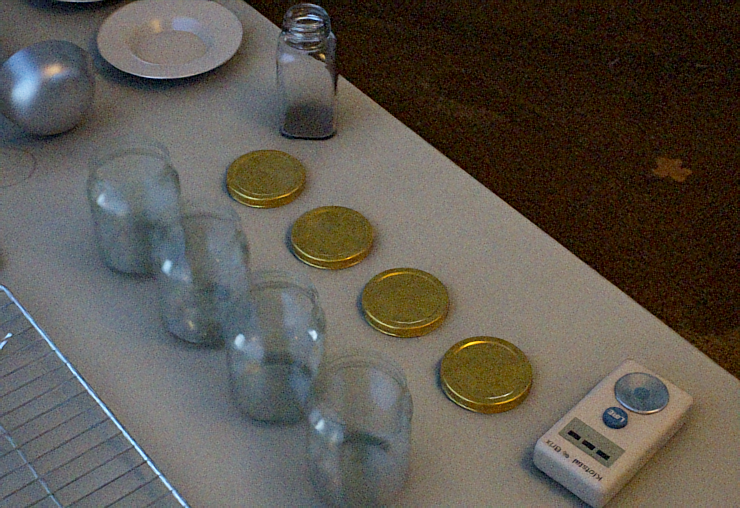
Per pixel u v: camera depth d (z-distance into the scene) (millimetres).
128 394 932
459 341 963
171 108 1182
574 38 2792
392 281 1009
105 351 962
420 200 1095
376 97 2622
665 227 2349
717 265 2279
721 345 2138
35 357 956
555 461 867
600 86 2665
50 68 1084
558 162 2481
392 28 2807
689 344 980
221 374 948
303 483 877
